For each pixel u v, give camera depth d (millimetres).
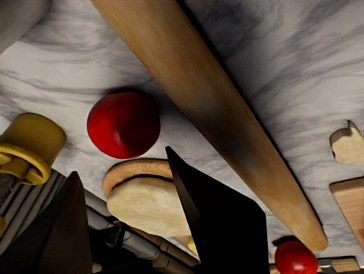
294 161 283
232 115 192
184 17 157
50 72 230
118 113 203
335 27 174
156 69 165
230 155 218
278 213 287
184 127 263
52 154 271
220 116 189
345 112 226
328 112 228
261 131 221
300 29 178
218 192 107
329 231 397
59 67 225
